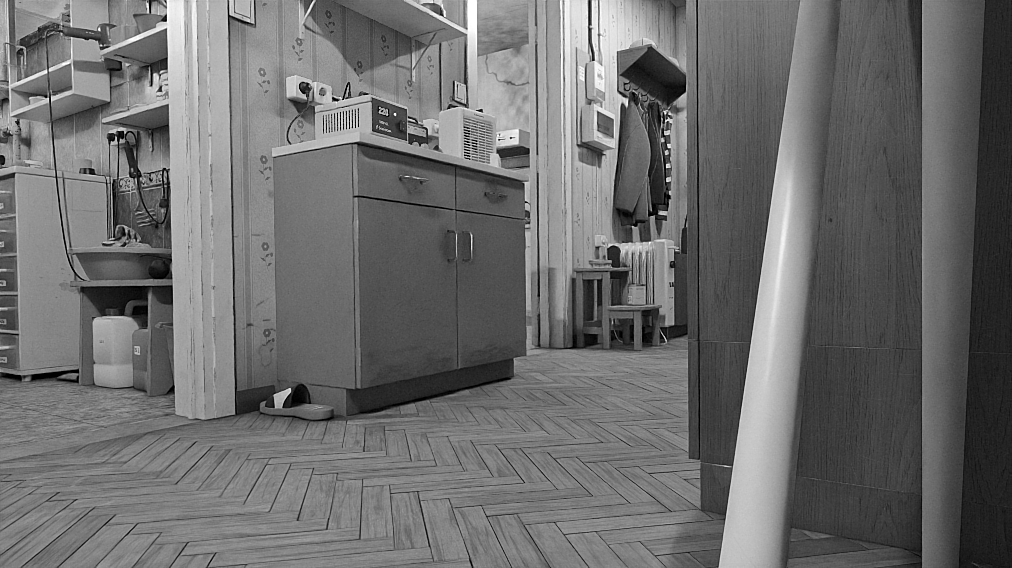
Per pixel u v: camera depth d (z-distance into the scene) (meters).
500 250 2.382
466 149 2.490
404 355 1.942
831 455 0.943
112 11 2.820
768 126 0.981
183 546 0.931
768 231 0.289
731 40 1.008
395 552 0.902
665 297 3.795
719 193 1.023
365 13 2.281
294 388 1.836
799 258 0.270
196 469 1.319
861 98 0.912
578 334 3.622
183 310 1.839
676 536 0.948
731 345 1.018
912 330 0.884
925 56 0.285
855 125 0.916
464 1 2.802
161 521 1.031
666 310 3.795
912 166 0.880
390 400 1.977
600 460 1.351
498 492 1.154
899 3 0.884
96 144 2.927
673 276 3.882
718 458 1.033
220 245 1.819
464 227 2.195
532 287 3.700
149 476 1.275
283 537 0.960
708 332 1.038
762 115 0.985
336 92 2.192
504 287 2.405
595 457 1.374
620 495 1.136
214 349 1.806
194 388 1.812
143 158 2.705
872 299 0.910
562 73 3.565
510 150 5.807
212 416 1.812
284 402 1.833
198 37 1.776
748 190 0.999
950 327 0.347
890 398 0.900
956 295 0.336
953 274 0.330
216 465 1.346
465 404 1.982
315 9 2.116
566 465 1.318
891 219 0.895
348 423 1.733
